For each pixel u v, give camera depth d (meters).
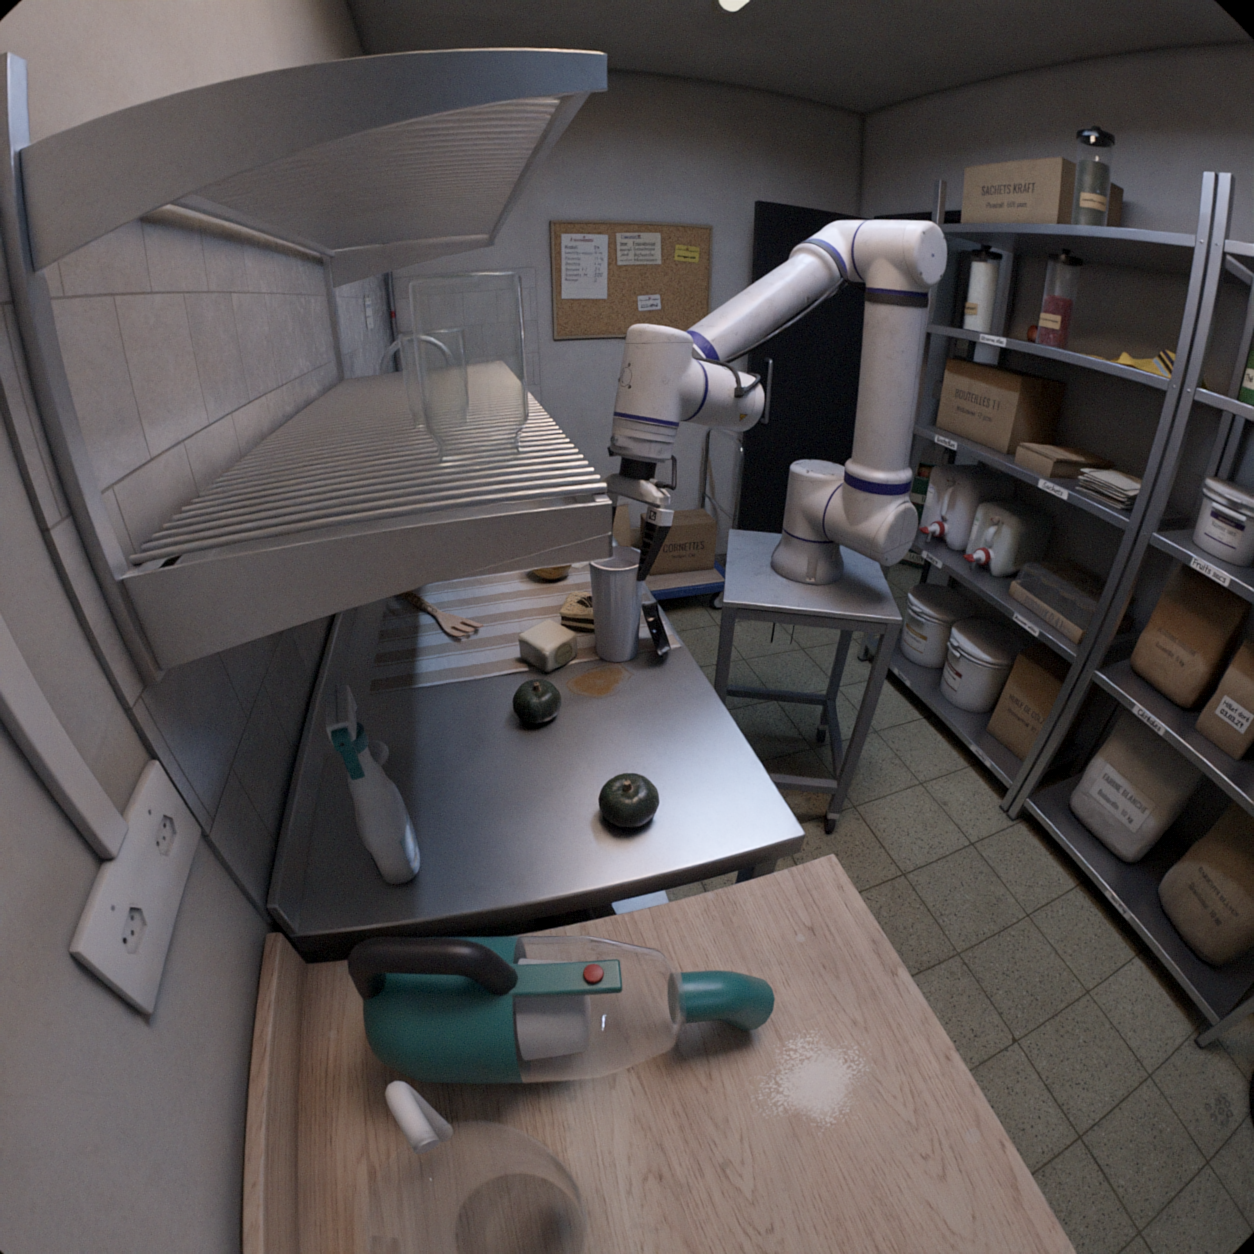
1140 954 1.192
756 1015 0.451
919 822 1.729
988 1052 1.071
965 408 1.767
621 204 2.193
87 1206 0.152
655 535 0.842
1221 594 1.045
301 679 0.780
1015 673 1.750
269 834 0.568
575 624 1.048
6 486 0.237
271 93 0.219
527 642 0.946
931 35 1.215
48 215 0.205
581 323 2.442
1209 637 1.064
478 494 0.430
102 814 0.288
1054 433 1.657
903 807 1.789
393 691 0.909
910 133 1.908
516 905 0.592
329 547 0.381
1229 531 0.949
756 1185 0.357
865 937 0.560
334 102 0.234
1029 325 1.710
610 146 2.037
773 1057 0.457
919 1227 0.304
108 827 0.291
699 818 0.694
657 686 0.921
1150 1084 0.877
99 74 0.238
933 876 1.546
